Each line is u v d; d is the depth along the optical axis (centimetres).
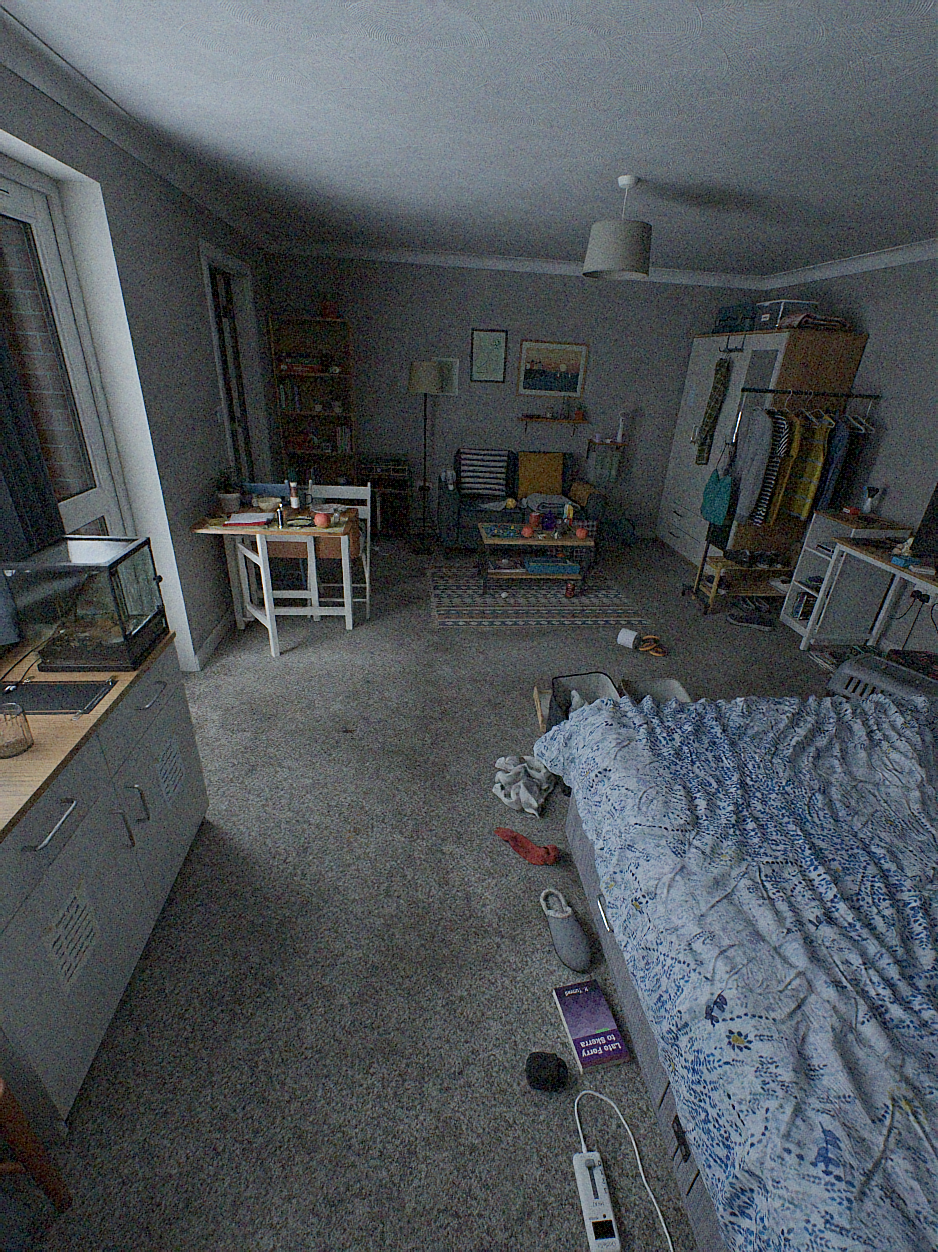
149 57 164.3
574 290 466.8
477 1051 139.9
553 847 192.9
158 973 153.0
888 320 355.4
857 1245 68.4
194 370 289.8
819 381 379.6
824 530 367.5
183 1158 118.6
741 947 102.7
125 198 220.2
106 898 133.1
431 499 534.5
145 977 151.9
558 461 497.6
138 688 148.3
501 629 359.9
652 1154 123.3
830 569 329.9
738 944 103.2
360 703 275.7
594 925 173.1
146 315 237.7
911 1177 73.8
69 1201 110.8
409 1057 137.9
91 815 126.8
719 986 97.9
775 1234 75.8
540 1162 121.1
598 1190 115.6
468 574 447.0
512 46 147.6
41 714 128.2
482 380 489.7
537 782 226.4
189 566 284.1
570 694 244.3
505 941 166.8
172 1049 136.8
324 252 437.4
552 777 227.1
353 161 243.9
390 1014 146.6
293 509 308.7
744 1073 87.3
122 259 218.1
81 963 123.0
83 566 132.9
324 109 192.9
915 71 148.3
